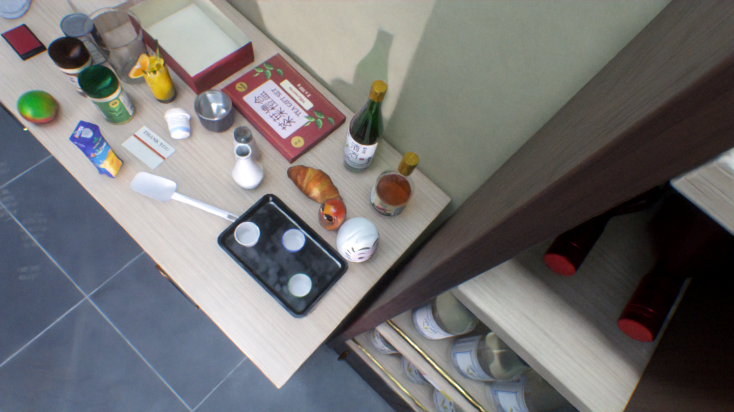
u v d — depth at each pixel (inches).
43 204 67.07
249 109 39.73
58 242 65.35
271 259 35.72
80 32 36.49
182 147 38.27
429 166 40.09
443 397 42.09
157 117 38.96
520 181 13.43
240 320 33.64
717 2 8.50
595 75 22.10
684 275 14.77
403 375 45.89
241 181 35.66
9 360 58.64
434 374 29.22
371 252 34.53
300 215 37.72
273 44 44.18
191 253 34.94
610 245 16.98
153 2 40.66
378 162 41.03
